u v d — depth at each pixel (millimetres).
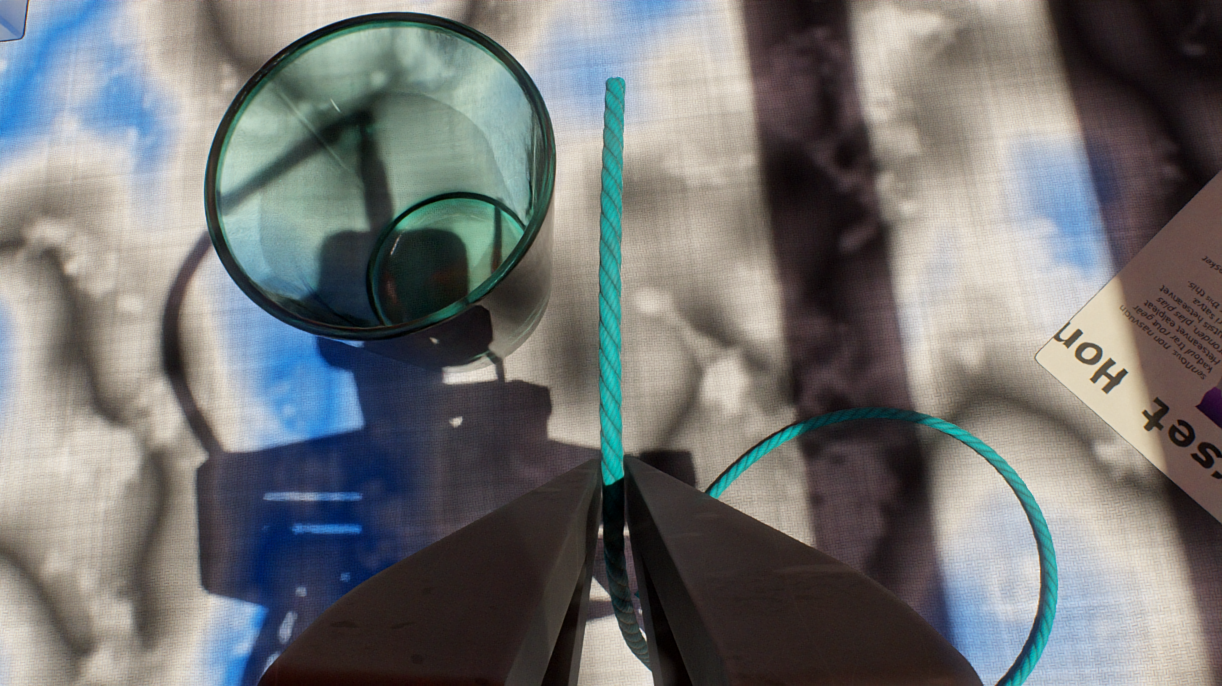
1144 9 303
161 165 317
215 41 330
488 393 285
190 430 290
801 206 294
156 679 270
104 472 288
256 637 271
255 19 331
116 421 293
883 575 261
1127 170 288
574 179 303
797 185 296
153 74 328
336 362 292
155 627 274
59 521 285
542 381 285
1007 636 254
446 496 277
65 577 280
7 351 303
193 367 296
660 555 106
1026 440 268
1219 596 252
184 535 281
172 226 311
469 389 286
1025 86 299
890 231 289
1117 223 284
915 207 291
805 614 81
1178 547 257
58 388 298
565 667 113
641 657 165
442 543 102
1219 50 297
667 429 278
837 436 273
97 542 282
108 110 325
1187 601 253
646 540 119
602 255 132
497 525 108
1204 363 269
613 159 137
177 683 269
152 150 319
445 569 94
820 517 267
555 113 310
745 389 279
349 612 83
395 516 277
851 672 71
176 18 334
